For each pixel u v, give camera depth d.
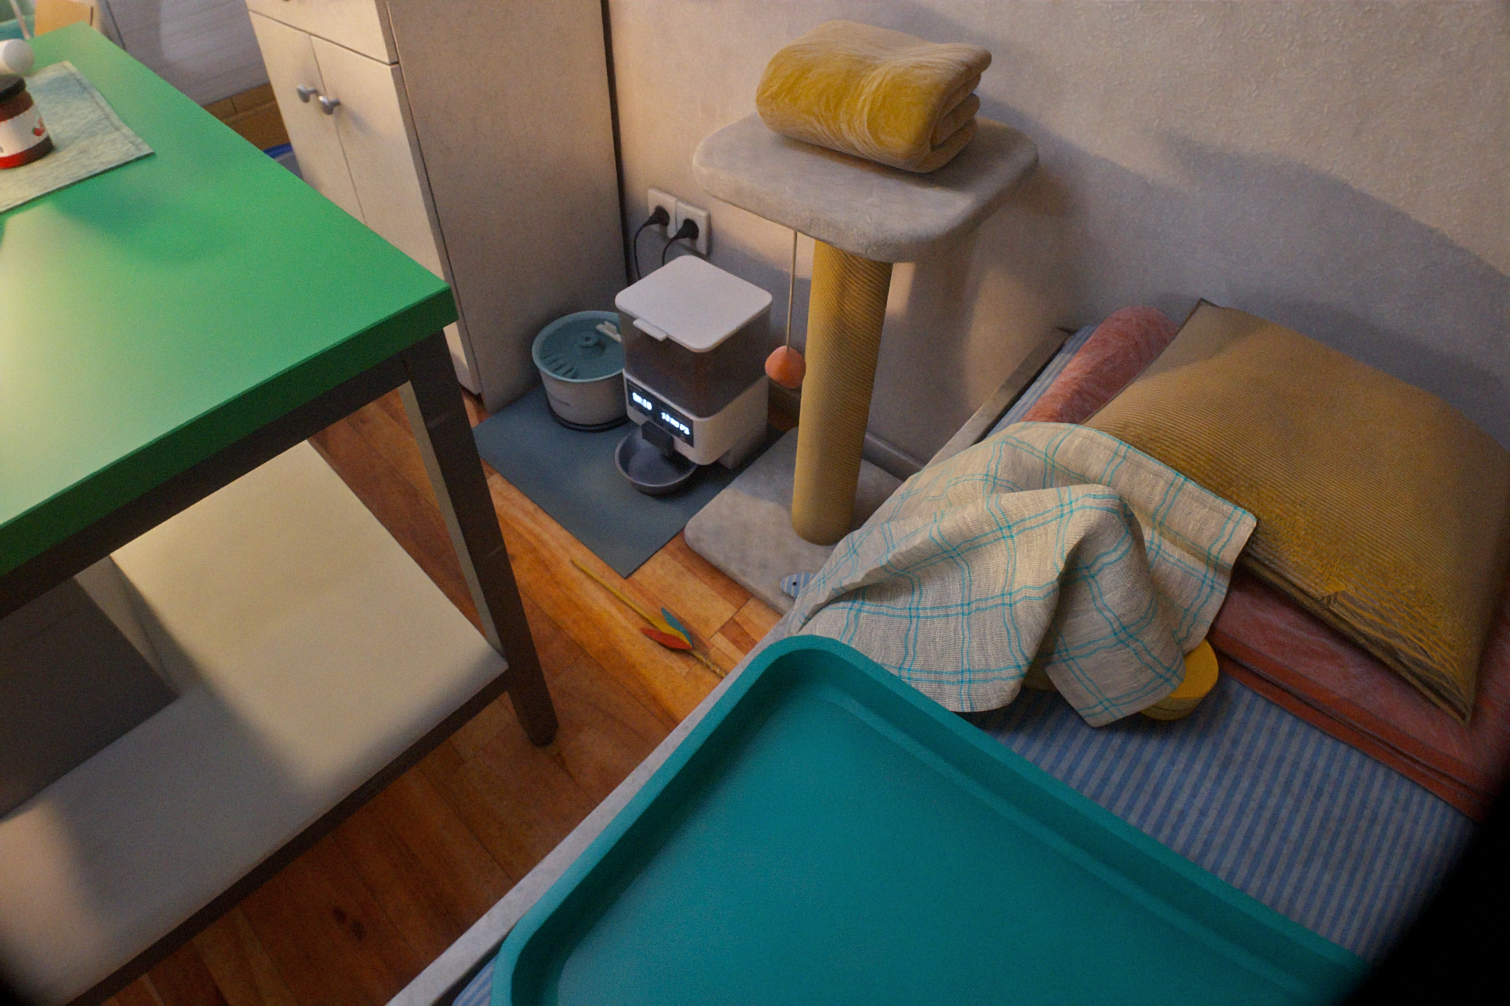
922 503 0.685
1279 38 0.674
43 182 0.729
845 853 0.462
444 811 0.944
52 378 0.502
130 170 0.743
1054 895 0.434
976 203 0.735
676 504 1.300
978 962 0.411
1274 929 0.379
